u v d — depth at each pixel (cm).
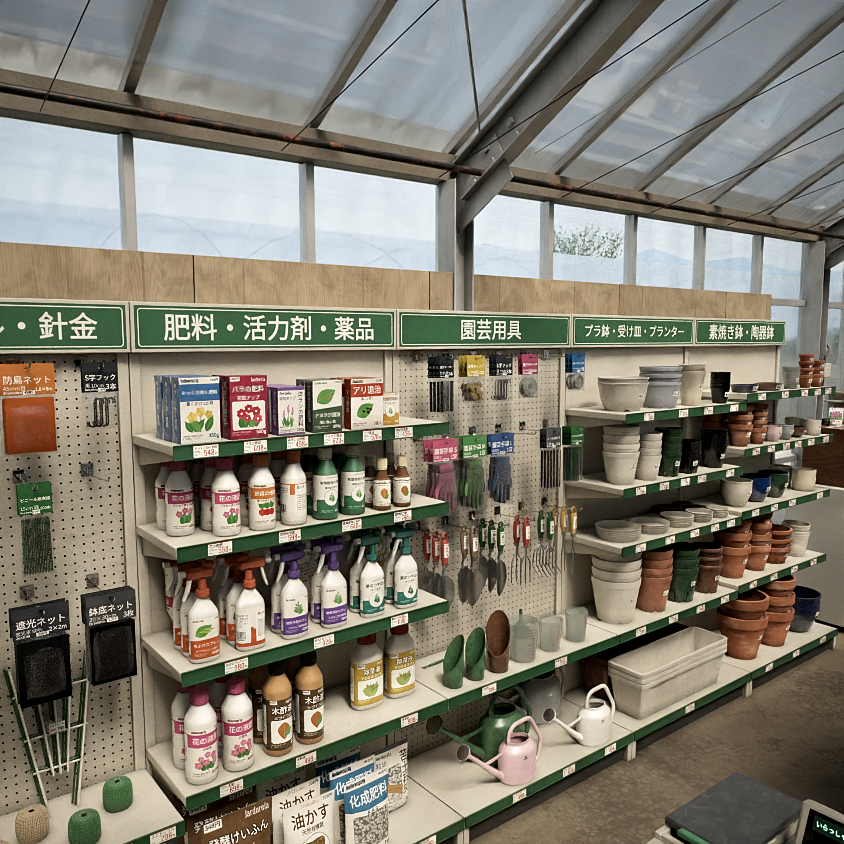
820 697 363.1
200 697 205.0
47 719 207.9
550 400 320.2
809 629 416.4
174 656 207.4
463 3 216.2
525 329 302.6
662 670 318.6
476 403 294.7
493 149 276.7
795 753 314.0
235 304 227.4
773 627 389.8
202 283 232.4
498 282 307.3
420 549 283.7
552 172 332.5
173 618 211.2
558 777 280.4
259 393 206.0
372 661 246.9
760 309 432.7
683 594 347.2
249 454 216.5
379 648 250.0
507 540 311.6
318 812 222.3
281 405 210.3
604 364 339.8
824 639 407.9
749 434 366.3
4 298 189.8
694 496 393.0
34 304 194.0
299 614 219.5
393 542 248.3
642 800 282.2
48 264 205.8
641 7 222.9
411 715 245.1
